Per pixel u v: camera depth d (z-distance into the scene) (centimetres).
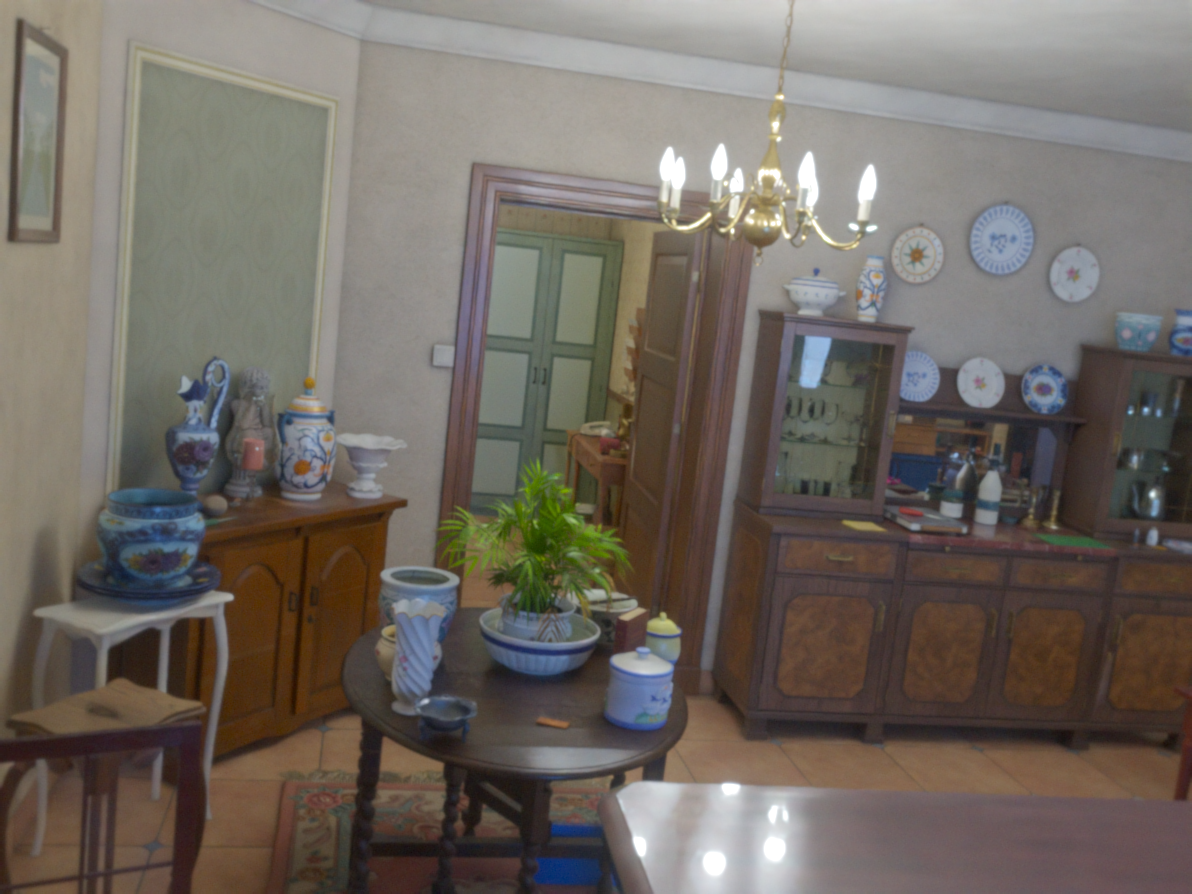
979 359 512.7
